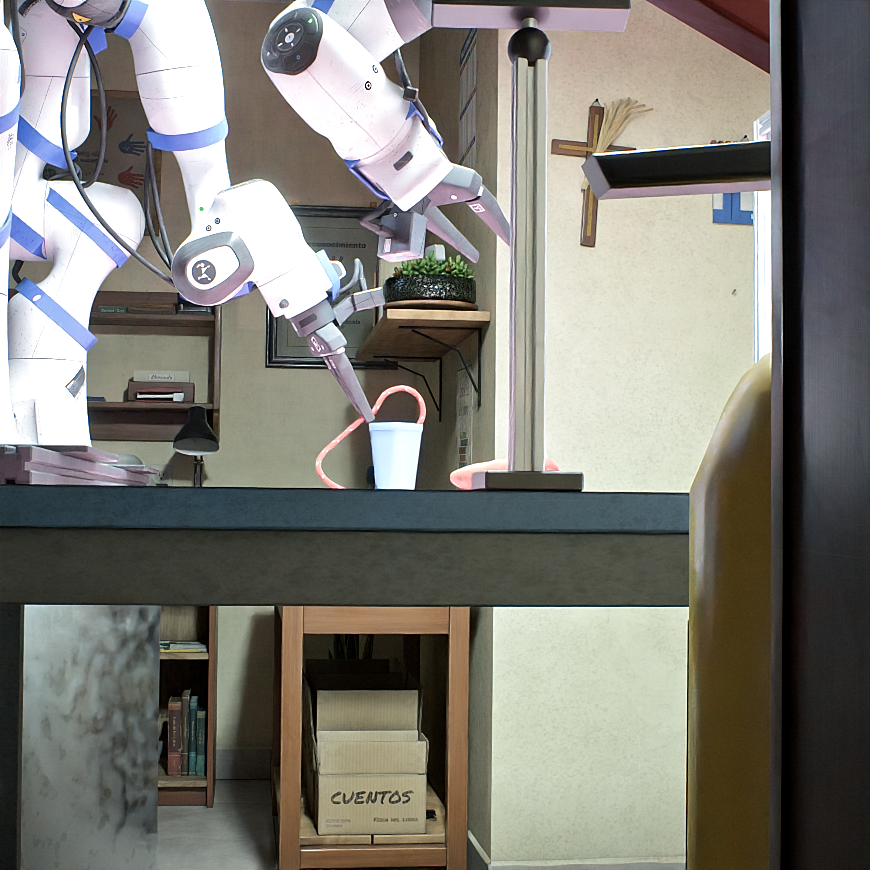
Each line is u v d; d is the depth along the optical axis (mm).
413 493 891
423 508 891
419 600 899
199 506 876
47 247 2017
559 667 3281
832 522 327
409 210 1483
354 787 3342
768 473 415
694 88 3378
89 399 4610
